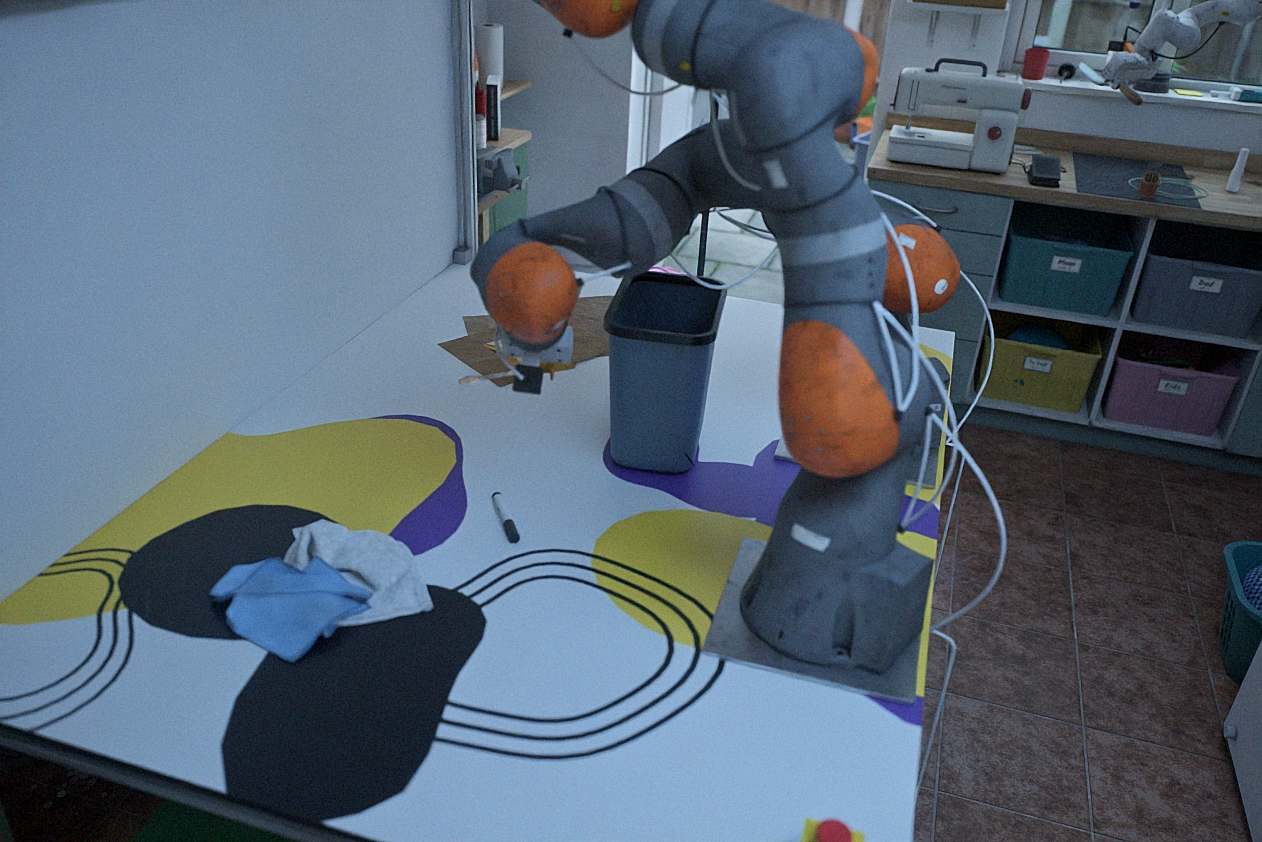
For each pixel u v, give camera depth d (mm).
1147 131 3642
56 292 1514
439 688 1413
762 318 2563
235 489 1806
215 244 1835
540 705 1394
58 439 1570
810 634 1468
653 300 2005
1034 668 2675
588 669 1458
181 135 1701
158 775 1272
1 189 1391
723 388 2225
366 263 2351
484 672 1443
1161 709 2567
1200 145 3611
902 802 1280
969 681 2622
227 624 1504
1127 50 3330
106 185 1567
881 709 1417
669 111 4687
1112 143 3676
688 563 1682
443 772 1288
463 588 1600
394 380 2187
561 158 4364
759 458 1979
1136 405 3574
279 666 1435
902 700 1423
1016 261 3475
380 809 1235
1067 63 3701
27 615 1501
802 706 1415
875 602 1440
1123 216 3740
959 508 3313
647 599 1598
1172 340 3860
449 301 2563
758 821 1245
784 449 1995
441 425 2032
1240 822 2275
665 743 1346
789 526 1460
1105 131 3683
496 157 2925
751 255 5252
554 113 4283
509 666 1456
